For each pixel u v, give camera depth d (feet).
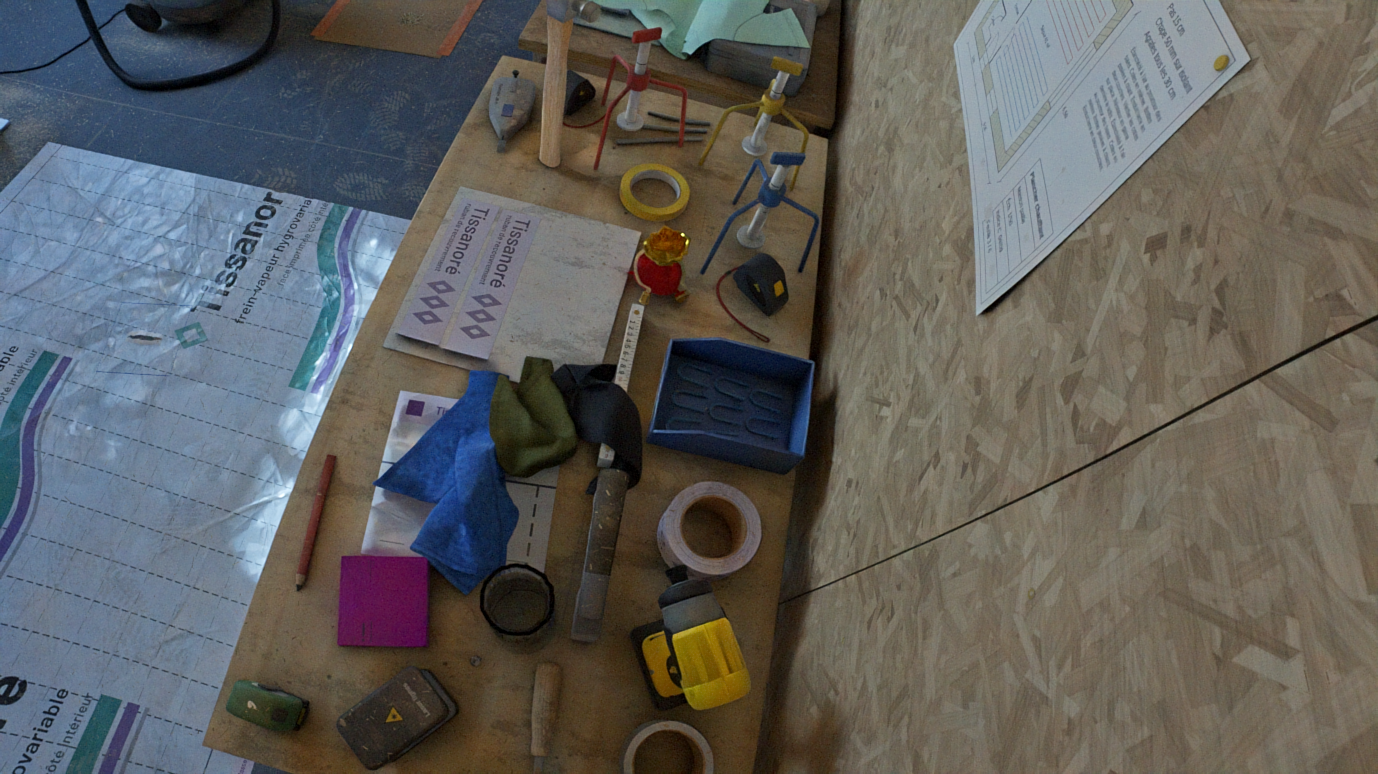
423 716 2.028
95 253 5.437
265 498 4.901
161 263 5.541
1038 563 1.343
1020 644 1.317
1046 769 1.108
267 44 6.809
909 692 1.698
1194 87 1.132
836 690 2.149
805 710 2.348
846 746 1.945
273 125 6.463
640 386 3.062
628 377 2.946
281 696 2.069
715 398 3.091
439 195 3.302
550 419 2.874
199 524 4.691
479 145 3.492
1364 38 0.816
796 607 2.776
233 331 5.424
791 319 3.383
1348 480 0.722
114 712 3.989
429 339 2.942
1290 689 0.724
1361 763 0.634
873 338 2.724
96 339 5.105
